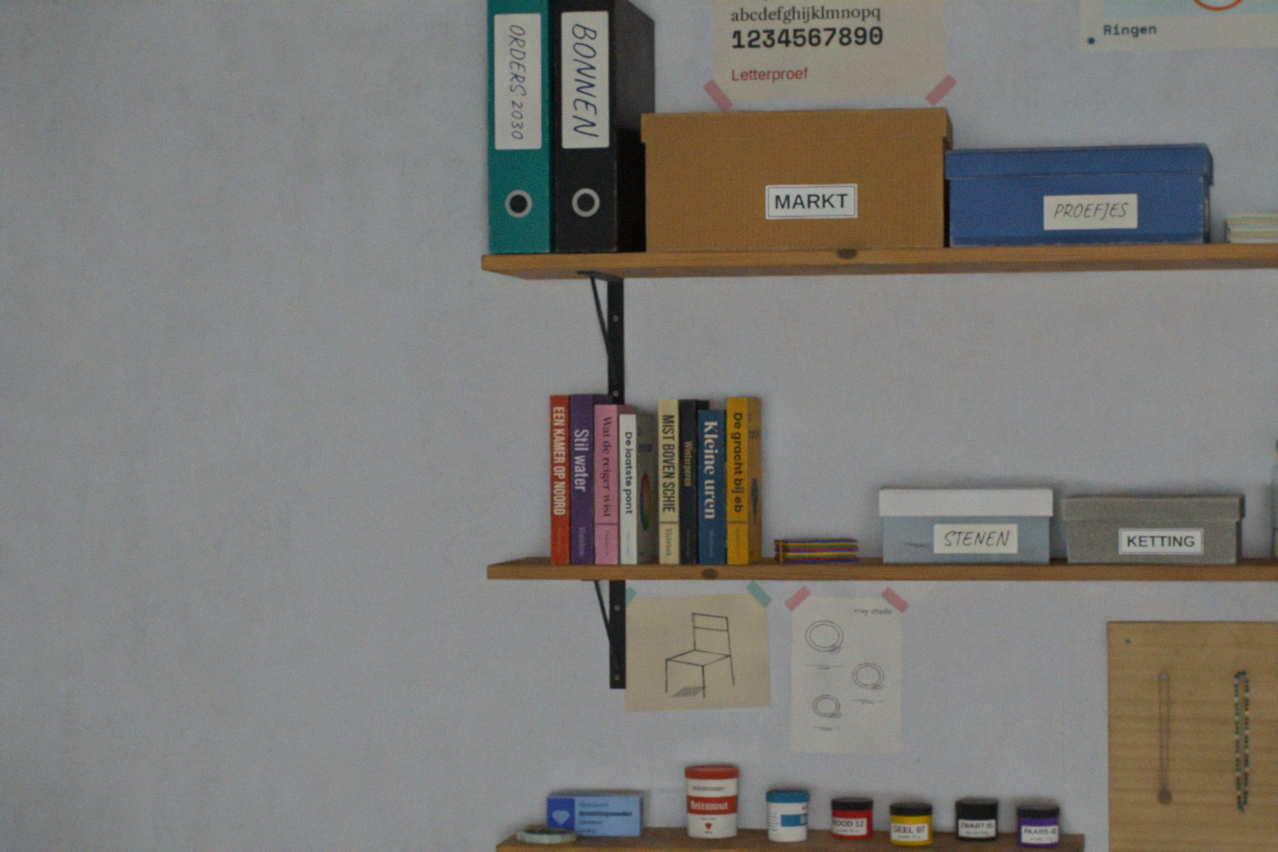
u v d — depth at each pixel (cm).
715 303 397.7
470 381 403.2
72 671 412.5
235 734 408.6
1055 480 390.3
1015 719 391.1
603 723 400.2
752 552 379.3
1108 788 387.7
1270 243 360.3
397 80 404.9
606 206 370.2
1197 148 363.5
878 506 394.1
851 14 394.6
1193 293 387.3
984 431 391.8
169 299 410.2
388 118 405.1
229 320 408.8
